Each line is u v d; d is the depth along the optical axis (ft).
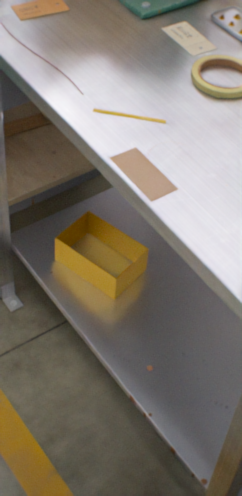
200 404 4.925
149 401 4.920
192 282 5.598
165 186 3.290
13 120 6.705
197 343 5.242
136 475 5.200
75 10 4.201
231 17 4.224
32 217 6.756
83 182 7.086
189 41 4.048
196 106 3.680
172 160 3.409
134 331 5.280
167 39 4.056
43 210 6.820
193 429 4.801
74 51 3.931
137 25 4.131
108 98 3.681
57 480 5.141
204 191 3.288
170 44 4.025
